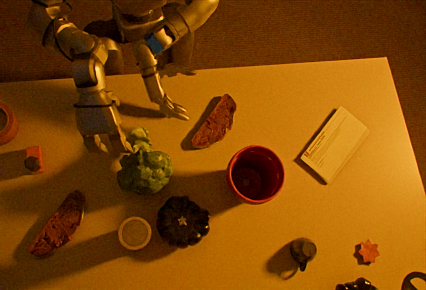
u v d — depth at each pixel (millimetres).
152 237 1068
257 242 1108
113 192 1083
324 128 1220
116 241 1051
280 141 1199
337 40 2221
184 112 1138
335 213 1166
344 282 1116
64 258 1021
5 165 1058
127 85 1171
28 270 1001
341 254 1136
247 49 2118
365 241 1158
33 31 894
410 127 2146
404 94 2196
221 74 1227
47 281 1001
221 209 1117
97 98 843
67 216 1033
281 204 1148
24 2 1991
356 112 1266
